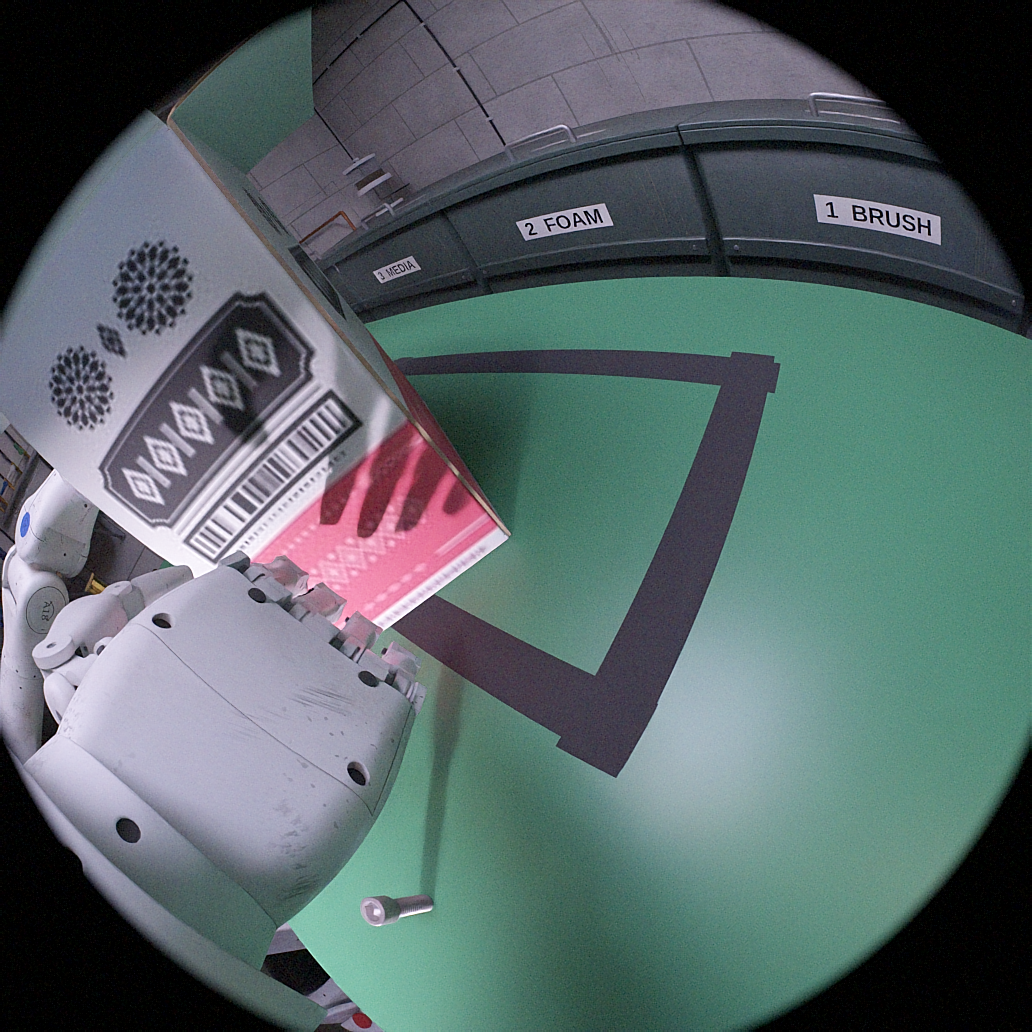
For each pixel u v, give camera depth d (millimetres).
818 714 155
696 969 102
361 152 1307
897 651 147
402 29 659
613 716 204
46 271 70
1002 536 129
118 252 92
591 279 740
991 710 95
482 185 628
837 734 144
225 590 97
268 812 55
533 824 186
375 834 213
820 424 236
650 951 119
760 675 180
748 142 343
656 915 131
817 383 253
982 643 116
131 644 59
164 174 83
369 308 1198
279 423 184
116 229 85
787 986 72
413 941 159
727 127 333
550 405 367
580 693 219
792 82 441
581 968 124
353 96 1002
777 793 144
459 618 283
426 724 247
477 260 837
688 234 543
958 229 217
